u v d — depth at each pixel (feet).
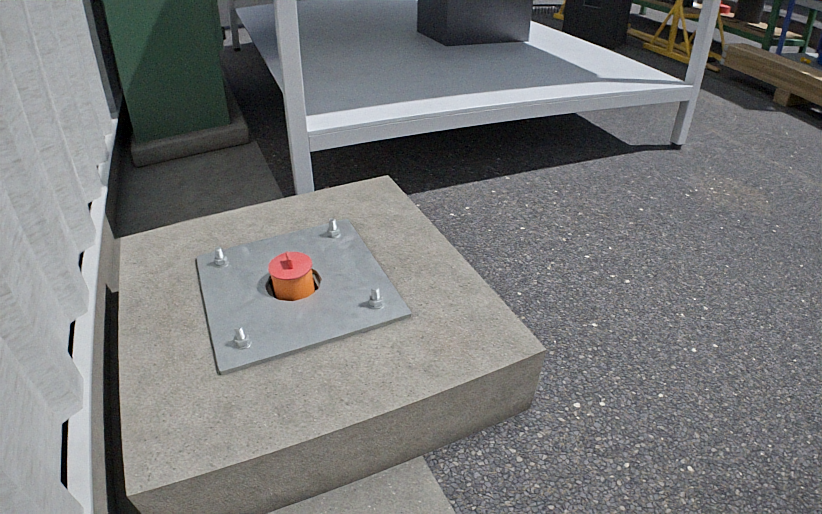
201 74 4.650
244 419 1.916
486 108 3.969
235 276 2.603
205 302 2.431
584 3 9.710
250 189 4.331
